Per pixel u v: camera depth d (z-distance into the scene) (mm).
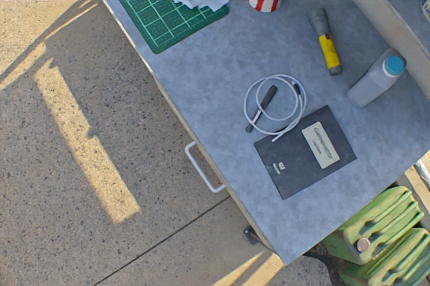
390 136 925
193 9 986
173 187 1756
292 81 942
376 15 940
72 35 1904
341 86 949
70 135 1802
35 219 1723
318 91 946
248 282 1674
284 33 976
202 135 925
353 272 1493
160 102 1833
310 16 945
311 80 952
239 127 928
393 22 893
